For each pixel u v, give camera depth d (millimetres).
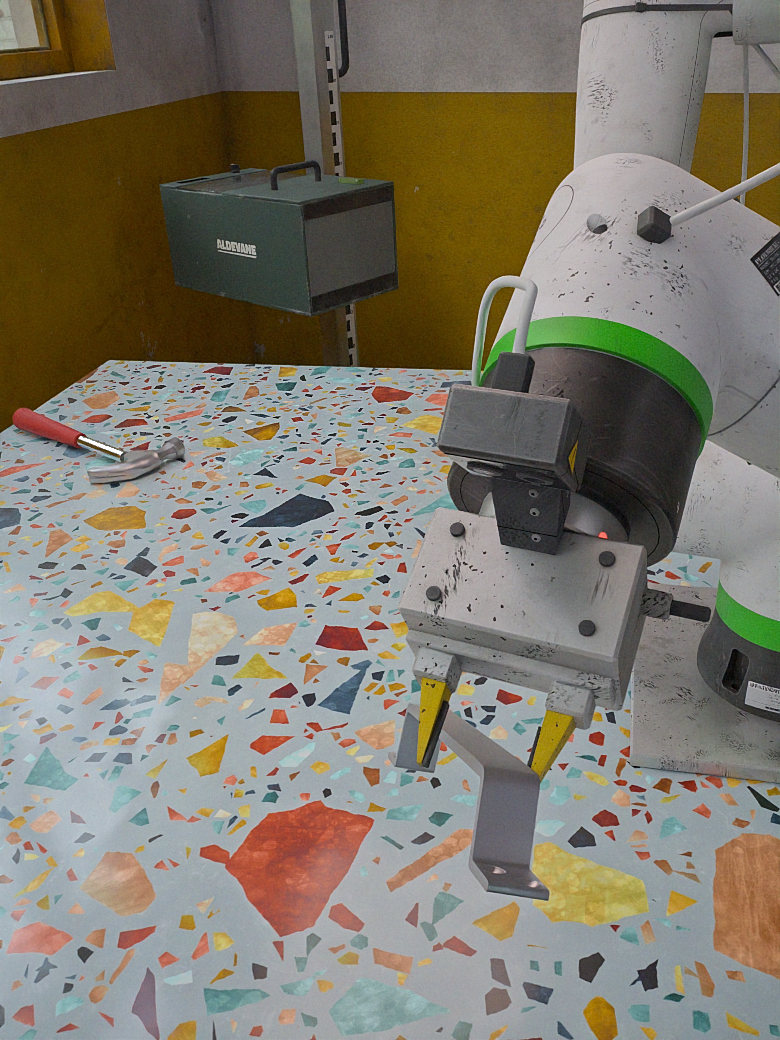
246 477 1345
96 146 2600
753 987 614
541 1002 612
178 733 864
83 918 689
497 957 643
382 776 802
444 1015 608
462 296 3035
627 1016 601
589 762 804
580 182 441
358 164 3094
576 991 618
